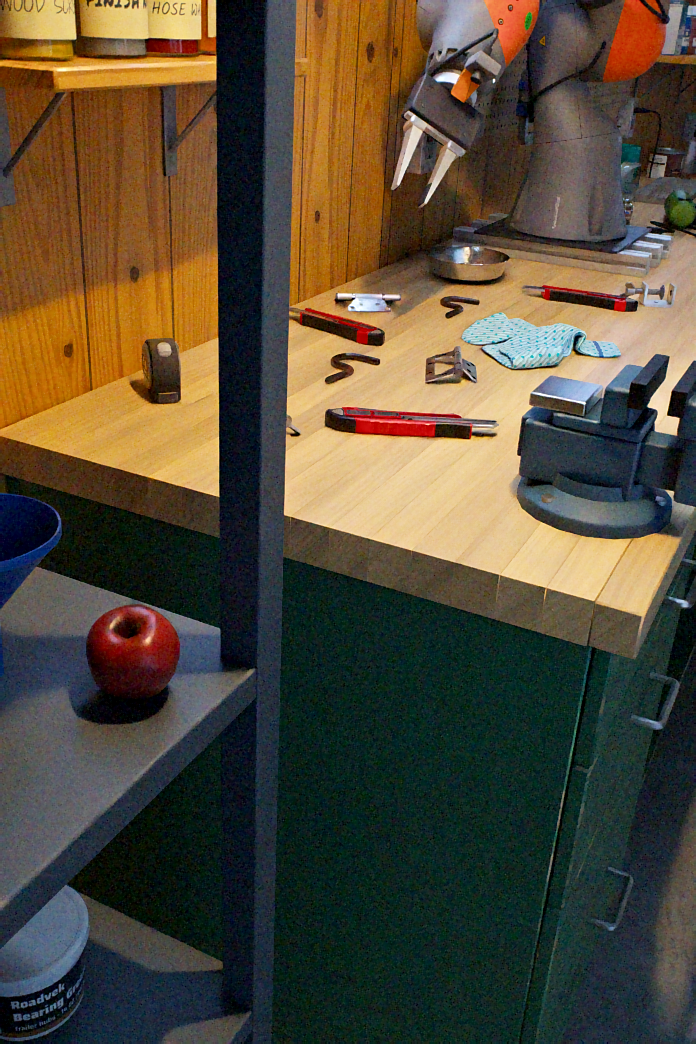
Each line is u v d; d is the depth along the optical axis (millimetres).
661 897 1749
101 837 635
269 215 629
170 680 753
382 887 1115
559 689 914
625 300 1691
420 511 982
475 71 1329
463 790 1010
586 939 1355
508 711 948
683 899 1747
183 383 1274
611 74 1890
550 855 991
